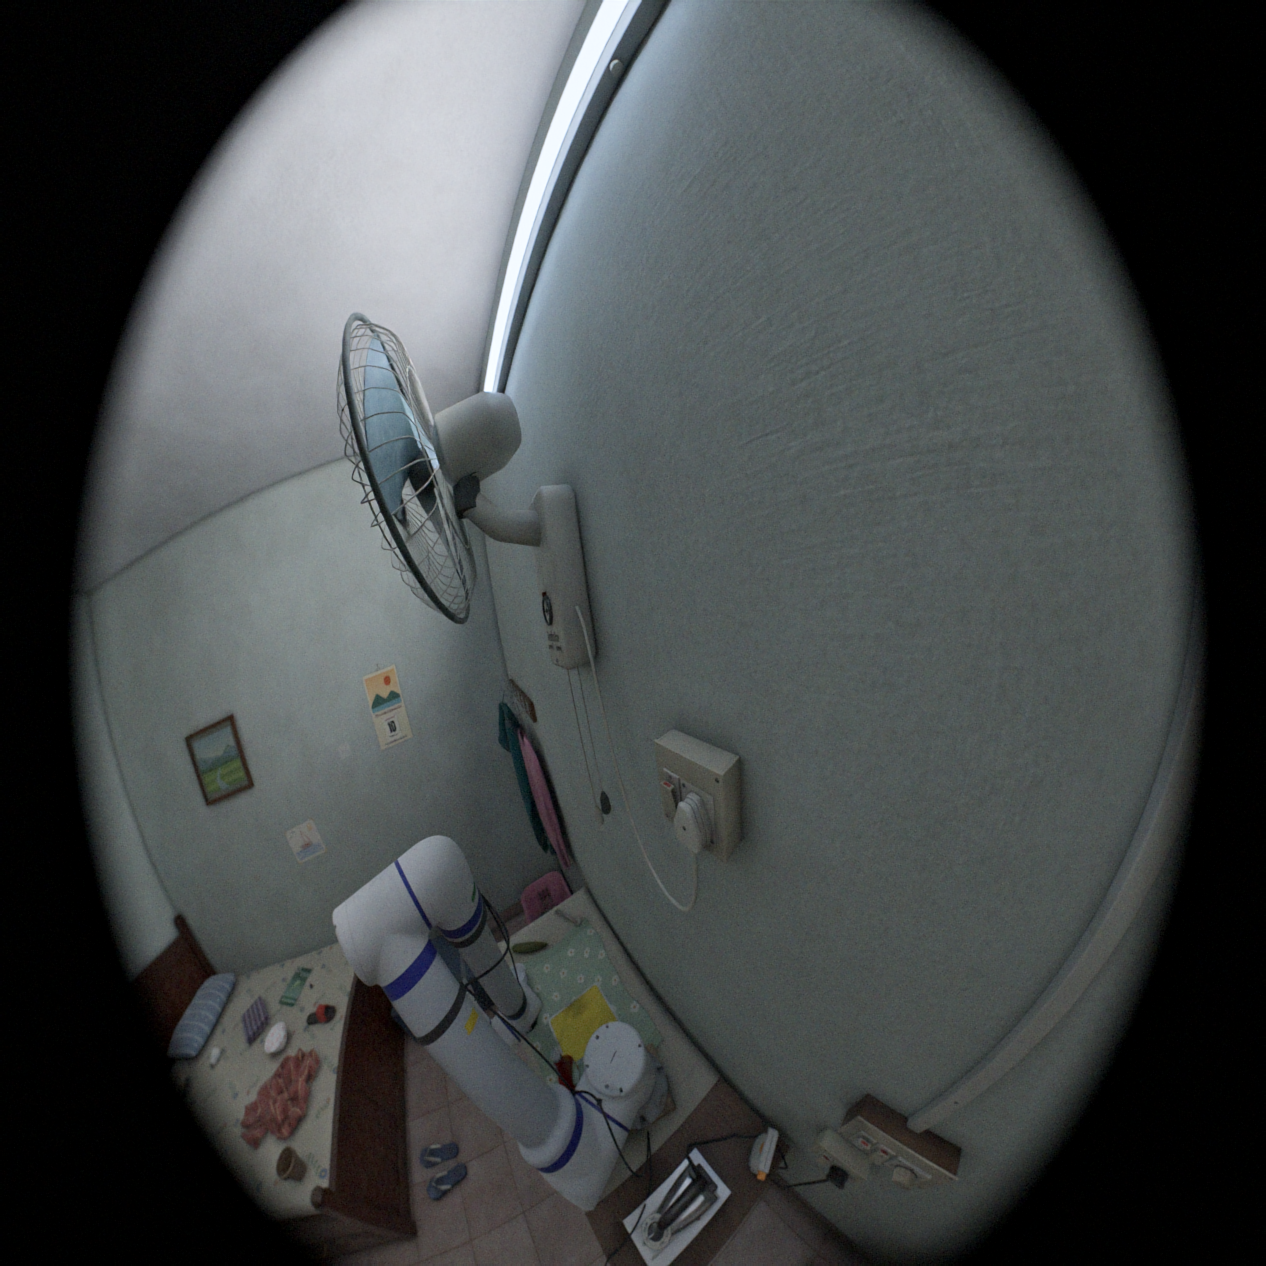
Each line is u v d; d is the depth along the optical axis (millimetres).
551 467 494
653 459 269
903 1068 94
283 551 810
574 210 253
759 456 178
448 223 394
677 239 162
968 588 83
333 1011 496
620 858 637
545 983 776
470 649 1664
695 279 167
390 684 1329
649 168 145
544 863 2008
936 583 99
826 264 92
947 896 95
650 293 208
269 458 568
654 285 201
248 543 623
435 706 1522
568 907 1101
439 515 350
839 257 84
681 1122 360
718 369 182
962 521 80
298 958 616
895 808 133
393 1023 789
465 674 1647
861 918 156
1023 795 57
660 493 272
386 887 276
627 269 219
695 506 240
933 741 110
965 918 80
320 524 969
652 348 229
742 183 101
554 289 354
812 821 195
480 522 376
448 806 1561
